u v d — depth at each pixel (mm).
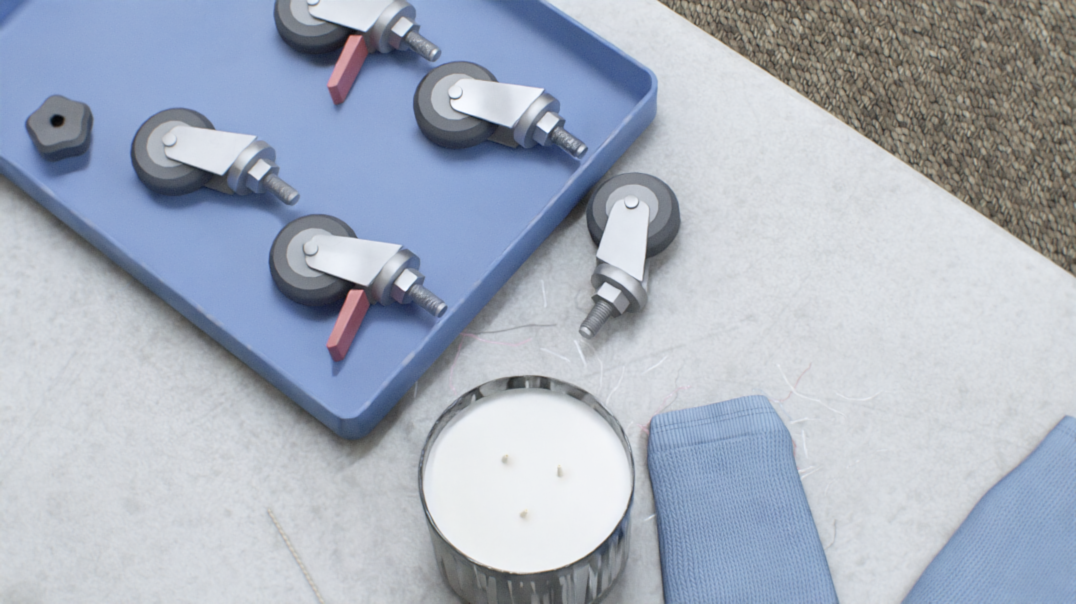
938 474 1150
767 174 1230
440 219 1219
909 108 2104
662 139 1241
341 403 1172
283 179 1232
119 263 1203
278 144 1242
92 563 1138
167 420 1173
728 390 1173
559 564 1052
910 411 1166
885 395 1170
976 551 1121
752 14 2154
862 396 1170
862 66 2125
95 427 1172
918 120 2098
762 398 1155
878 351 1181
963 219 1215
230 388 1180
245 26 1277
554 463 1075
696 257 1208
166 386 1182
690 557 1123
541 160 1234
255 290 1202
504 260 1175
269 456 1163
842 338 1185
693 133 1242
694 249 1211
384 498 1151
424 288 1177
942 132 2092
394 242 1213
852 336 1186
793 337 1186
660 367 1180
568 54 1262
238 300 1200
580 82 1255
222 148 1207
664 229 1189
